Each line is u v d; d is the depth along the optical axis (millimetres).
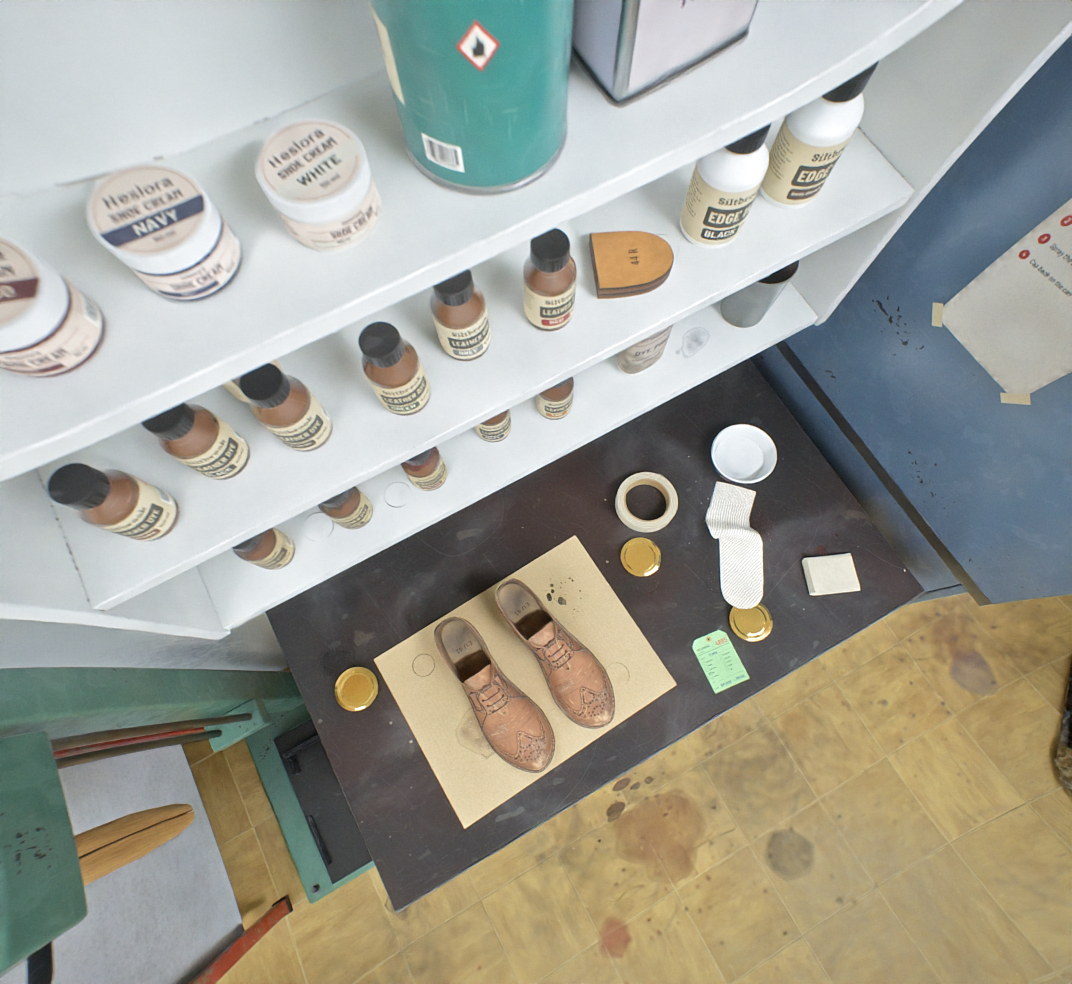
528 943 1623
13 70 345
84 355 348
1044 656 1803
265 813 1720
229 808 1725
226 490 564
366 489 797
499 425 760
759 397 1105
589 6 371
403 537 788
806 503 1048
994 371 756
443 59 299
